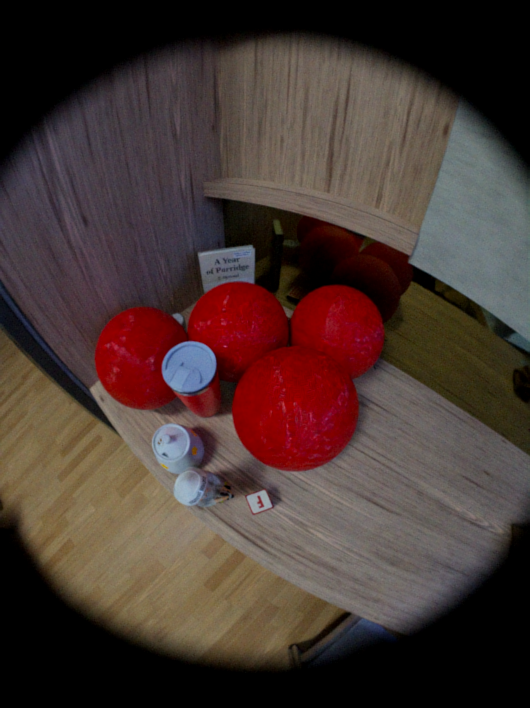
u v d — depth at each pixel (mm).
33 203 200
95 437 892
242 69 247
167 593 492
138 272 479
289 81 239
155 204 411
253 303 401
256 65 231
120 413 461
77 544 541
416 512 325
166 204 434
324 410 282
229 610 473
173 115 289
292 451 283
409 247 310
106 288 424
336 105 241
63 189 231
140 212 393
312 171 372
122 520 666
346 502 359
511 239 184
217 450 428
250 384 327
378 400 505
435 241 281
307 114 281
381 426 462
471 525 276
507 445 383
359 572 262
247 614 465
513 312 236
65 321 365
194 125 341
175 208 461
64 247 293
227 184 440
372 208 344
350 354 398
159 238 476
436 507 323
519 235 171
